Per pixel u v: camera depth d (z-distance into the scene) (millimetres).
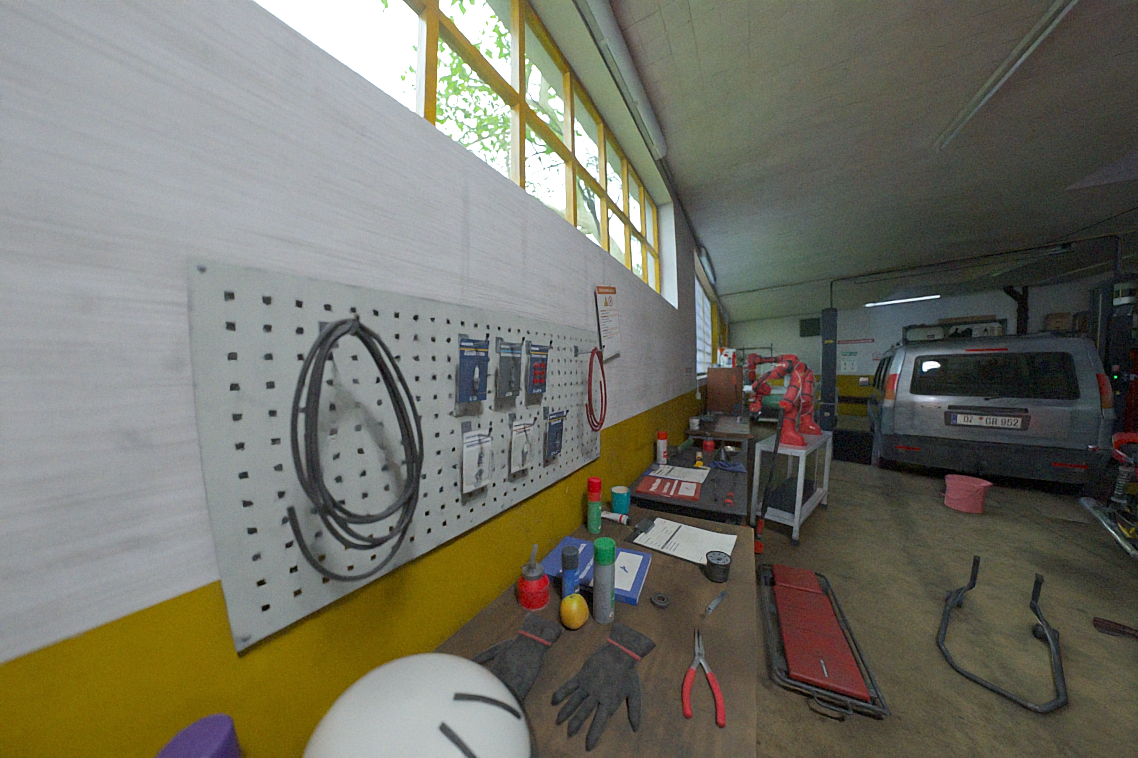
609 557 642
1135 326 4092
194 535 304
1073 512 2236
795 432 2354
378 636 489
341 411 440
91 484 241
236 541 328
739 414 3711
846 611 1538
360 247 466
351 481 451
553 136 1207
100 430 247
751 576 780
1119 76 1238
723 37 1301
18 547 206
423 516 563
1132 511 1579
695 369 3612
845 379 8083
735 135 1964
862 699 1009
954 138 1786
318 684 404
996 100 1468
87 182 233
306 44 373
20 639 203
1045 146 1756
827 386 5262
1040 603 1392
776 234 3550
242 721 326
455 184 623
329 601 415
